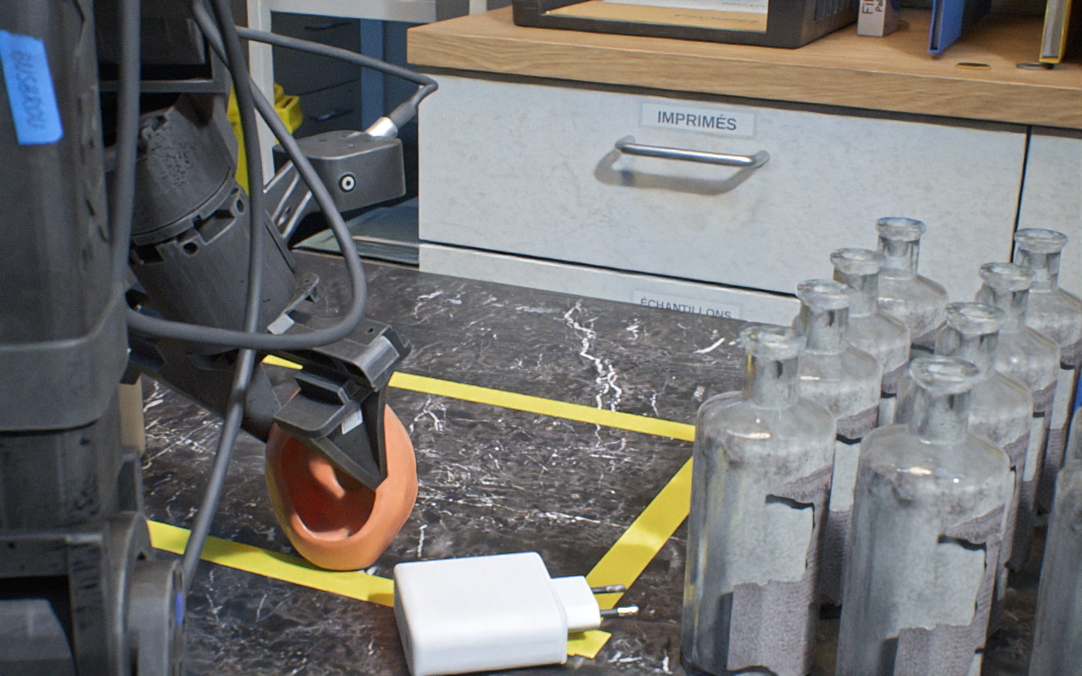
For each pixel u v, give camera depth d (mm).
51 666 344
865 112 1085
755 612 582
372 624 647
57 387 328
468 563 645
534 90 1185
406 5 1752
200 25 494
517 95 1193
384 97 5027
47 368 326
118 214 376
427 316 1053
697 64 1114
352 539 675
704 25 1204
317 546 678
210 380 683
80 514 340
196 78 552
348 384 595
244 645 628
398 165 655
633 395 918
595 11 1272
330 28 3739
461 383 929
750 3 1366
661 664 623
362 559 682
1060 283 1067
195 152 571
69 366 327
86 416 333
